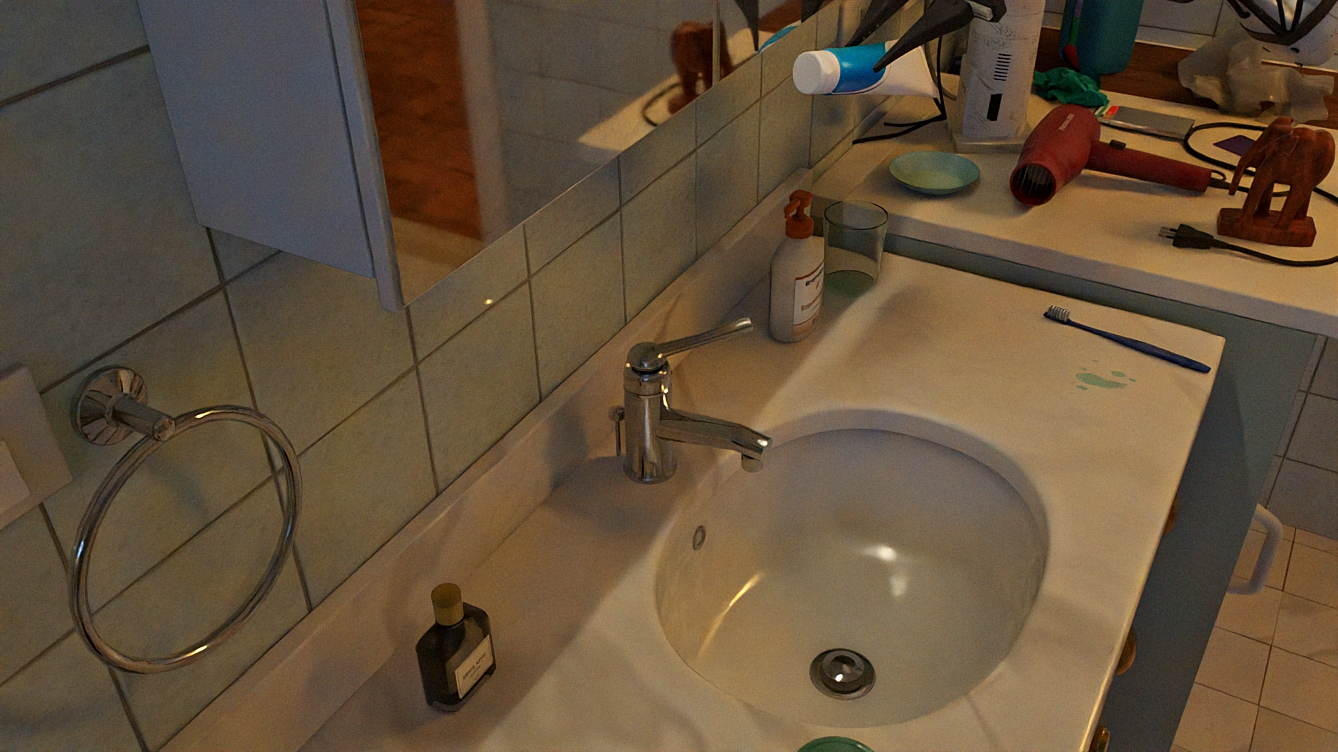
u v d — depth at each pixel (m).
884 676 1.189
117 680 0.758
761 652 1.215
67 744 0.734
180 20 0.623
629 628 1.005
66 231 0.635
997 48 1.581
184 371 0.733
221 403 0.767
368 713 0.936
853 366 1.316
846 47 1.050
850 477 1.309
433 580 1.006
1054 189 1.473
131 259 0.676
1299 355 1.349
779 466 1.274
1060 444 1.199
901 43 1.045
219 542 0.801
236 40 0.609
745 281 1.425
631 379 1.097
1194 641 1.623
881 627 1.242
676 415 1.117
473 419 1.029
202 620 0.807
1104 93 1.824
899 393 1.273
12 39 0.581
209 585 0.804
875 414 1.261
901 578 1.292
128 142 0.653
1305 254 1.413
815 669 1.195
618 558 1.074
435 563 1.001
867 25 1.077
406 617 0.985
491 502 1.053
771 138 1.427
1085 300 1.446
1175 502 1.351
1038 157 1.478
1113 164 1.543
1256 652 2.078
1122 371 1.301
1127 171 1.543
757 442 1.079
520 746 0.908
